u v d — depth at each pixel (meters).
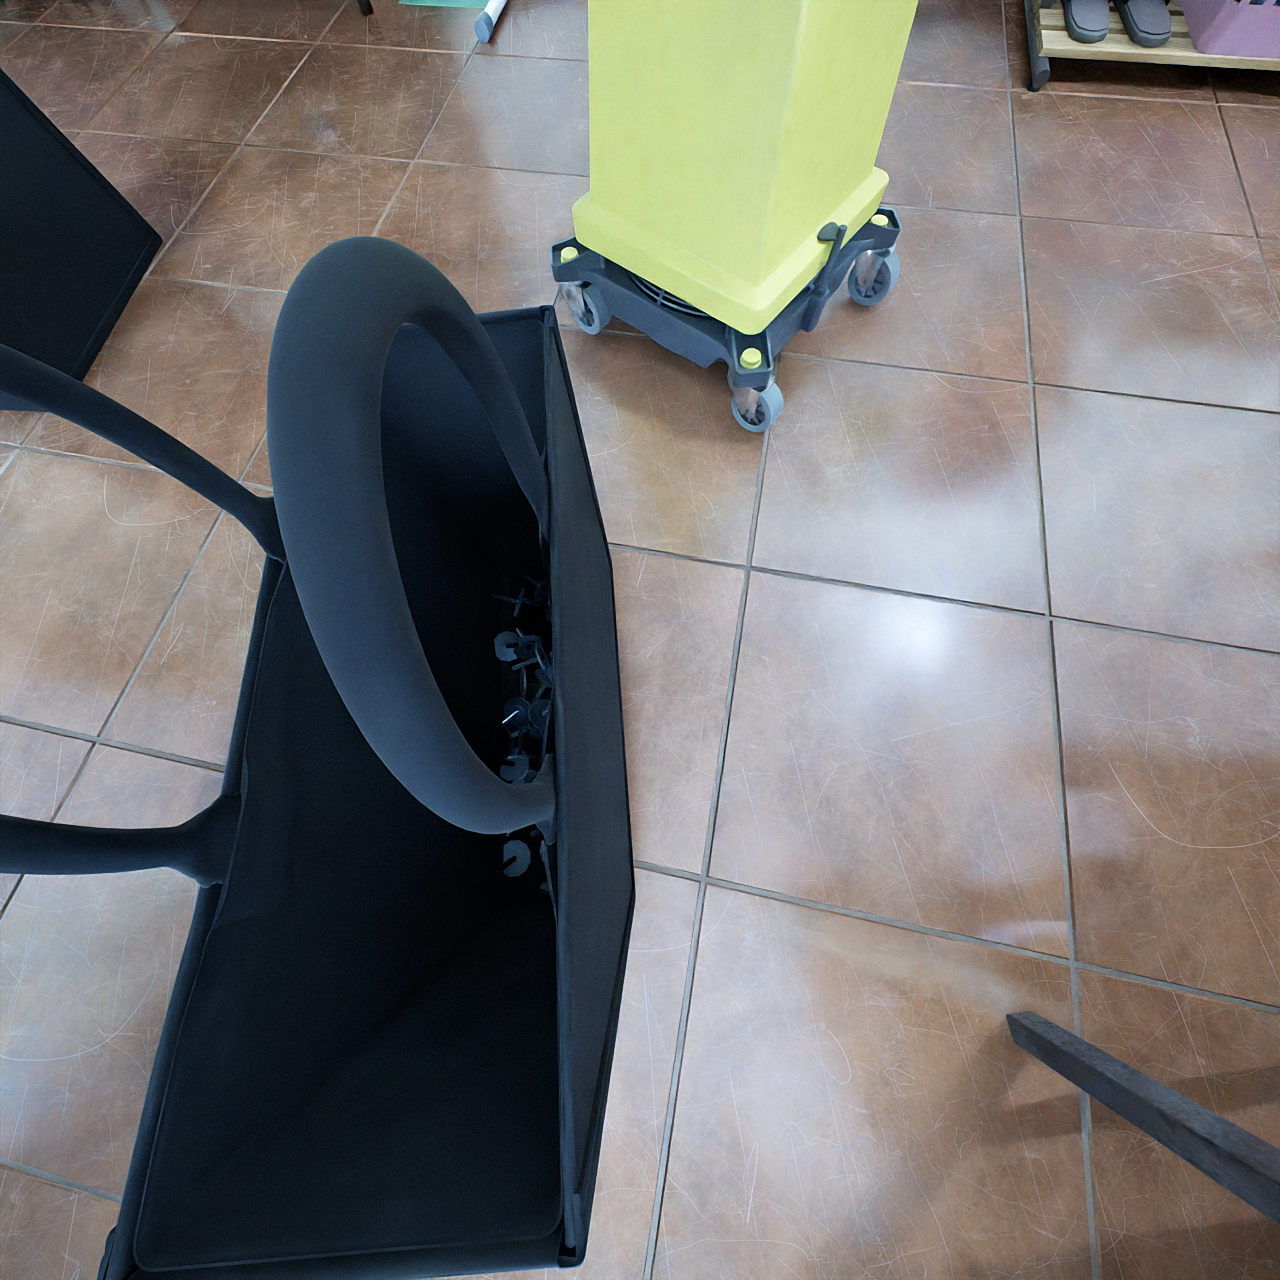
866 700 0.506
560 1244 0.134
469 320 0.111
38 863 0.118
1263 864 0.445
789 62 0.350
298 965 0.202
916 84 0.856
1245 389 0.617
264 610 0.204
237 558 0.587
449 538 0.409
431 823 0.329
